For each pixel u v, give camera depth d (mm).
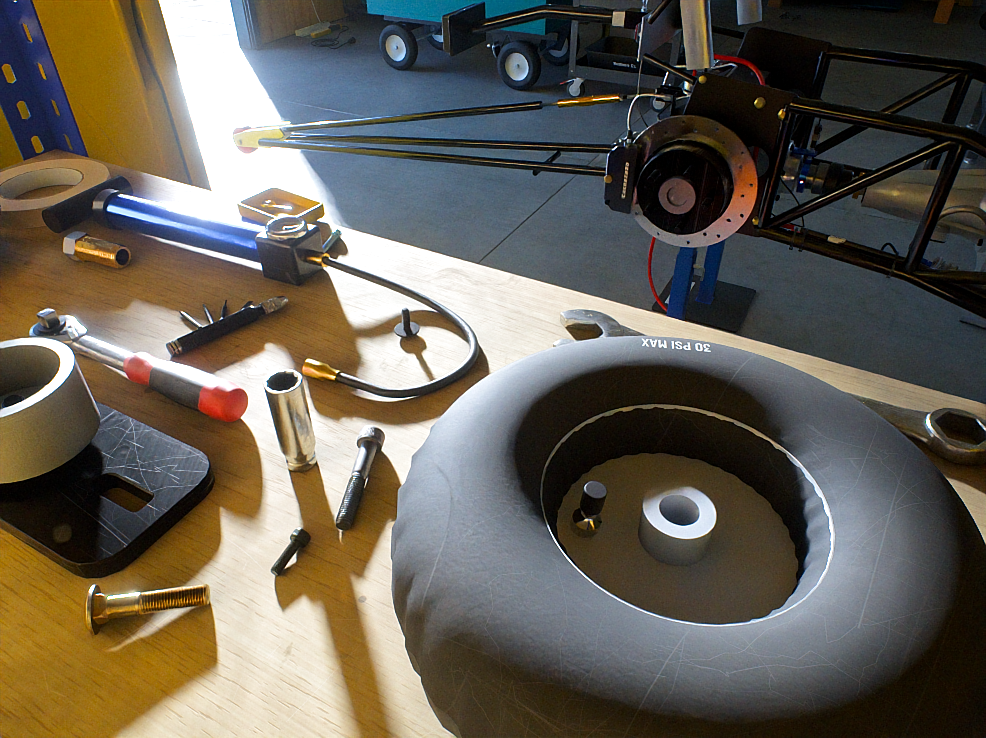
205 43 4754
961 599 262
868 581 269
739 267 2372
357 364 511
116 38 1678
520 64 3808
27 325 555
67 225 659
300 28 4931
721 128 1424
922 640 247
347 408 474
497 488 306
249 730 308
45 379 439
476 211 2723
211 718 312
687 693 233
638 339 392
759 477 348
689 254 1718
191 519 401
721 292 2240
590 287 2282
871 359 1971
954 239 2510
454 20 1833
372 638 342
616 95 1799
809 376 367
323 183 2942
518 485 311
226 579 369
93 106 1714
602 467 366
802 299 2214
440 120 3527
